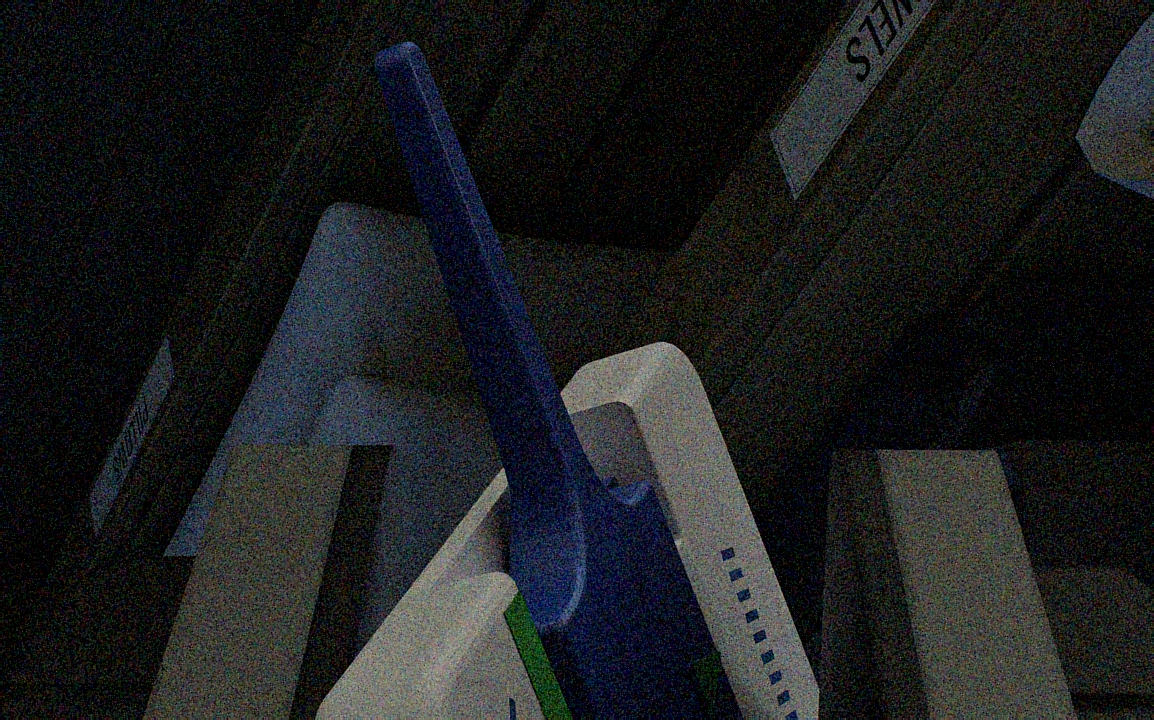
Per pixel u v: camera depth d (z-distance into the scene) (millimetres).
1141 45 869
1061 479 906
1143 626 102
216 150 1578
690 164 1449
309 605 95
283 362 1423
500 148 1399
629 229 1484
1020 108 889
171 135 1558
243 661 92
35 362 1703
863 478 105
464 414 1321
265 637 93
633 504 108
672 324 989
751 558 122
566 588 99
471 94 1358
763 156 937
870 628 94
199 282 1483
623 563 104
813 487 1028
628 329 1020
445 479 1329
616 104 1407
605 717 97
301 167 1373
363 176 1391
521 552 102
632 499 108
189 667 91
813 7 1375
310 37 1352
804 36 1385
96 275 1646
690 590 111
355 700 86
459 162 100
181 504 1600
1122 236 966
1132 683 98
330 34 1327
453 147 100
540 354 102
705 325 966
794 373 988
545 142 1404
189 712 88
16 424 1752
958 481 105
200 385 1507
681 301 984
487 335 100
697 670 108
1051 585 105
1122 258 978
